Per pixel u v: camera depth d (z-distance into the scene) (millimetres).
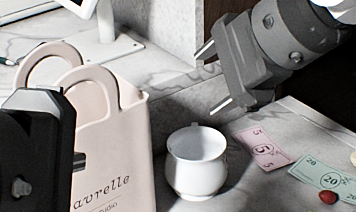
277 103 1009
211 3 808
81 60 643
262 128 933
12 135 294
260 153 877
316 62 2742
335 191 785
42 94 371
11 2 1026
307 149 880
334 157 857
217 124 944
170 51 898
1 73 867
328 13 484
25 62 588
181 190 762
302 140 902
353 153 826
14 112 334
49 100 369
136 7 946
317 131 923
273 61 558
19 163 288
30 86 824
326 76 2609
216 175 753
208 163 739
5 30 1025
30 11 1062
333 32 495
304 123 947
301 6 490
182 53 867
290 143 897
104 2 889
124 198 675
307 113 974
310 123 946
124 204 681
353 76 2599
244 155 874
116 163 639
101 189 641
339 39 503
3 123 296
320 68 2683
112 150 627
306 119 958
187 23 824
